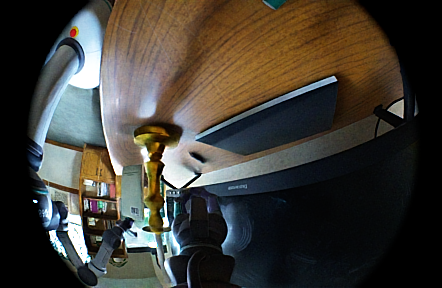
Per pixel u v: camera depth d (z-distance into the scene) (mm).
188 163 423
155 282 1240
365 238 70
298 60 94
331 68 94
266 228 201
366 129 202
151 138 188
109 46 55
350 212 106
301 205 168
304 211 162
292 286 119
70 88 438
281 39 75
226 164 484
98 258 176
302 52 84
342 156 136
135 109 139
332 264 92
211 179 640
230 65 103
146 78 101
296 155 360
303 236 149
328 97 127
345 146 250
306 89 124
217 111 170
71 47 115
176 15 53
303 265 127
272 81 123
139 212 335
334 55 77
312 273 108
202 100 146
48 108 104
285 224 178
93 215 1122
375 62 58
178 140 226
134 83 102
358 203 101
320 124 201
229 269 57
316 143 317
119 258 1060
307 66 99
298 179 183
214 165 483
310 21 53
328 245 113
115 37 51
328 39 63
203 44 80
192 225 85
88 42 159
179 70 101
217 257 65
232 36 75
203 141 233
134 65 83
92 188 1371
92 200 1161
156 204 168
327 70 98
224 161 437
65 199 865
